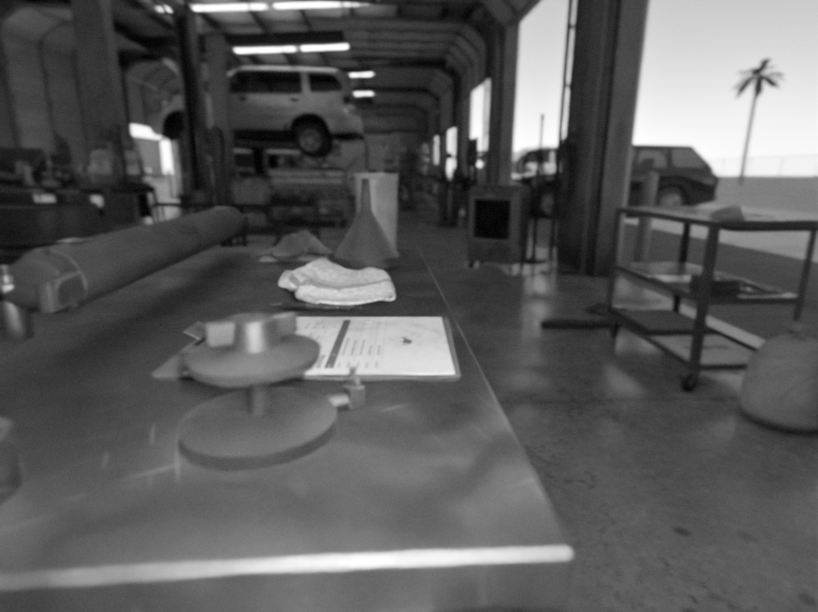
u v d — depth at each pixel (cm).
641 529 170.0
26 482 36.6
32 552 30.0
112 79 619.1
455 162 1582.6
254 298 88.2
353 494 35.1
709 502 184.4
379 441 41.9
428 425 44.5
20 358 60.1
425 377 53.9
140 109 1592.8
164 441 41.9
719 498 186.7
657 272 322.6
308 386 52.5
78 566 28.9
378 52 1355.0
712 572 152.7
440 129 1917.0
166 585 28.8
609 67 525.7
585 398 266.4
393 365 56.8
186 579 28.8
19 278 57.4
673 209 325.6
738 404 261.6
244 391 47.3
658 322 337.3
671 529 170.3
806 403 226.4
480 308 439.3
